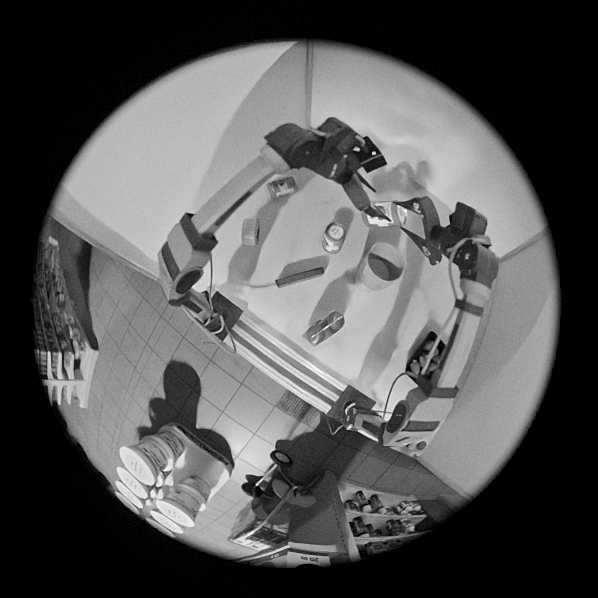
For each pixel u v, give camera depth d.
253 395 1.539
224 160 0.700
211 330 0.721
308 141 0.234
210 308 0.564
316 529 0.797
